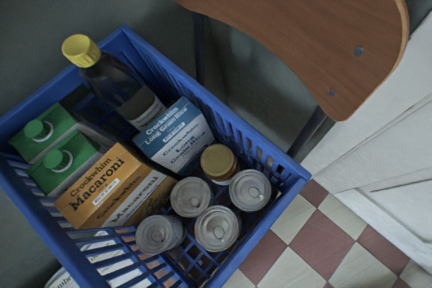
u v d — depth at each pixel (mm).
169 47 485
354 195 758
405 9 166
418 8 225
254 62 526
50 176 305
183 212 435
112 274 290
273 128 773
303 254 864
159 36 447
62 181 303
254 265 856
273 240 880
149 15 402
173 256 458
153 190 389
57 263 703
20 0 265
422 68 257
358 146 489
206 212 365
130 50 383
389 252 860
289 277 842
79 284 246
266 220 263
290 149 441
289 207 916
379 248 865
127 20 378
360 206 798
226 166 390
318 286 832
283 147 854
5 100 319
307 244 874
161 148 334
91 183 299
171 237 377
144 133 341
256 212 467
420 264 824
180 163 421
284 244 875
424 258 753
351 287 828
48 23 300
